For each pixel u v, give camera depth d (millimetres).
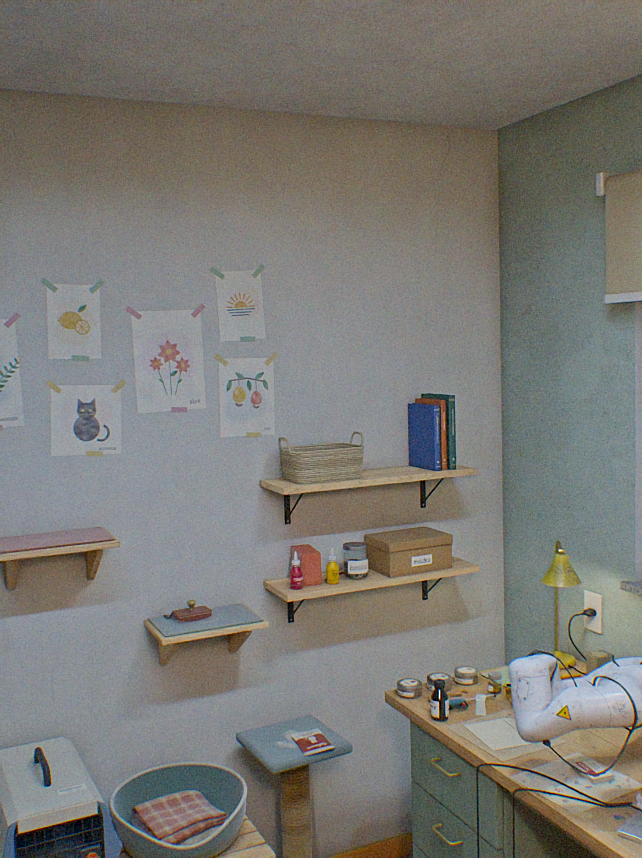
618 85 2559
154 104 2591
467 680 2669
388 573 2819
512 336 3083
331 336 2874
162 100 2550
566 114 2764
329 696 2958
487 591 3195
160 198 2616
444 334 3049
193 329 2683
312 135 2801
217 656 2785
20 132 2444
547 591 2999
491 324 3126
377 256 2924
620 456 2649
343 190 2858
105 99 2532
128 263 2590
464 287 3070
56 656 2579
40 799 2216
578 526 2838
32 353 2496
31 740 2565
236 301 2733
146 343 2627
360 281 2904
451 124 2942
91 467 2585
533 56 2253
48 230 2492
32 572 2535
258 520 2811
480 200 3074
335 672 2961
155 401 2649
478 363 3115
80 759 2470
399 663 3062
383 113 2774
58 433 2539
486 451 3153
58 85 2372
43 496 2534
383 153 2908
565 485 2882
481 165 3066
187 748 2764
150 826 2462
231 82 2398
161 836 2413
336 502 2921
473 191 3060
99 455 2591
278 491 2662
